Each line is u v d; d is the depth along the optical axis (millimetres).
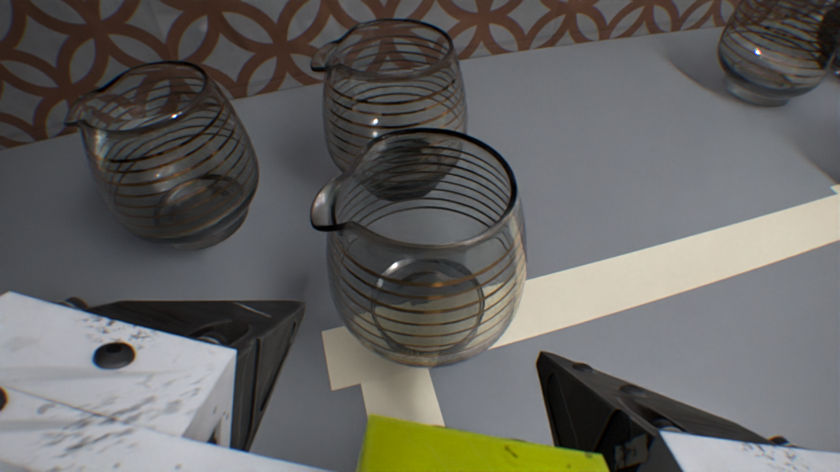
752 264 259
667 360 222
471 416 208
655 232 278
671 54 427
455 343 181
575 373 119
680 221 283
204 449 54
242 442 94
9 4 287
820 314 234
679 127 349
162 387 62
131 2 314
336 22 368
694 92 382
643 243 273
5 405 51
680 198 297
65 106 352
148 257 275
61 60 326
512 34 418
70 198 314
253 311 111
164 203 229
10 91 329
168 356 69
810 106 368
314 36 372
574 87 388
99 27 319
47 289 260
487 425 205
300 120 366
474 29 405
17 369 58
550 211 292
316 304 251
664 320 237
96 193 316
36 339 64
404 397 215
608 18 430
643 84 391
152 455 51
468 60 422
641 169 317
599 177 312
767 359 219
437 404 212
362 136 250
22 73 323
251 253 276
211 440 73
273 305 124
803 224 278
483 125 354
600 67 410
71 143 359
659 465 74
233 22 346
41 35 309
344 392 217
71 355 63
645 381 215
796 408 201
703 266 259
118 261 274
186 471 50
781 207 289
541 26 419
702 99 375
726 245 269
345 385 219
